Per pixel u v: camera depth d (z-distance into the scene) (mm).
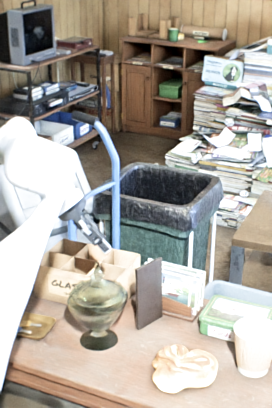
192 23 5446
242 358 1515
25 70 4169
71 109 5567
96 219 2639
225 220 4026
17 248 1104
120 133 5592
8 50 4199
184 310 1729
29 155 1076
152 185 2746
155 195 2758
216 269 3562
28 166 1077
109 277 1800
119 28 5727
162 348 1561
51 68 5115
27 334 1655
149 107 5416
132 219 2440
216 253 3725
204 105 4684
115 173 2239
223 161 4191
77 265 1822
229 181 4196
